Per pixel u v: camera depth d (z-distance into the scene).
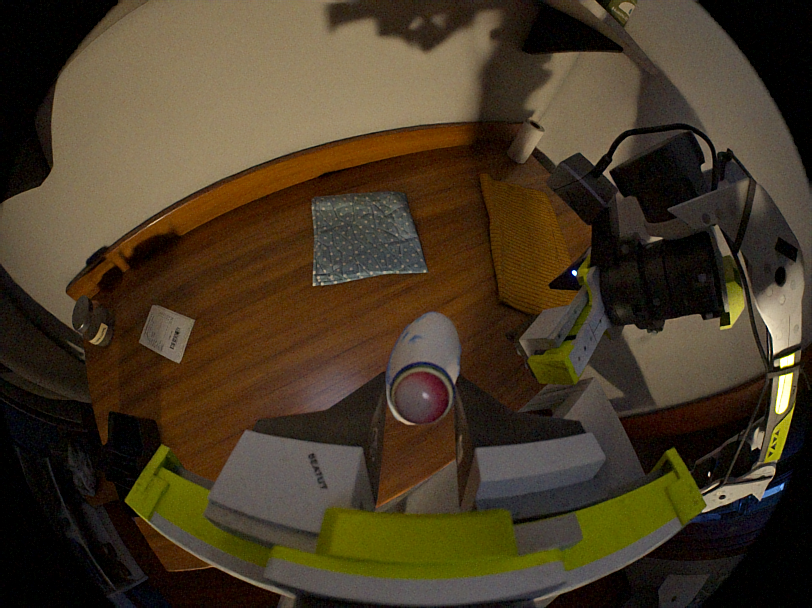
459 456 0.091
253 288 0.344
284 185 0.408
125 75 0.088
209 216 0.358
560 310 0.185
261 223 0.383
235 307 0.329
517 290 0.424
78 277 0.213
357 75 0.304
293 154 0.373
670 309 0.126
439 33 0.277
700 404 0.418
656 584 0.421
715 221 0.072
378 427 0.097
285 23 0.175
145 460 0.183
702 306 0.095
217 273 0.339
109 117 0.113
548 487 0.060
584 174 0.147
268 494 0.052
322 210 0.403
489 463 0.063
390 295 0.380
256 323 0.328
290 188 0.419
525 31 0.300
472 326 0.387
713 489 0.088
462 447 0.088
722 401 0.341
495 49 0.336
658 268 0.128
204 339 0.303
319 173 0.430
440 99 0.419
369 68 0.300
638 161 0.100
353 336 0.349
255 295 0.341
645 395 0.626
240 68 0.200
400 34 0.260
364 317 0.361
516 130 0.582
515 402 0.356
